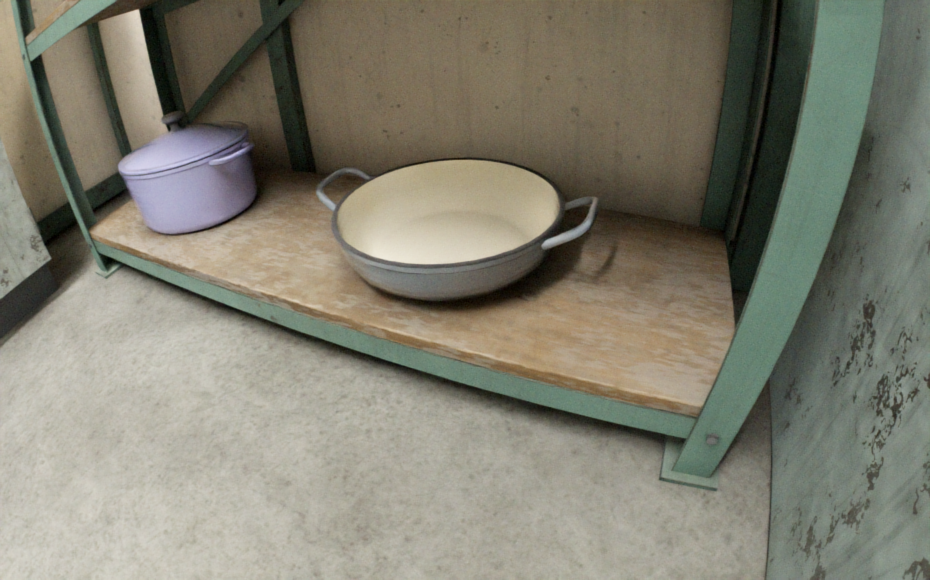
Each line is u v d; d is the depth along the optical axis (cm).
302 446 43.1
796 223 21.7
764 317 25.7
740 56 41.7
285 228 60.7
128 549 31.2
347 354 54.1
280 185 74.0
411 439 43.8
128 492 36.6
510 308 44.1
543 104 58.4
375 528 35.8
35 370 51.0
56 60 79.2
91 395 47.7
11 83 68.5
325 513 36.9
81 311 63.7
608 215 58.4
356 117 71.4
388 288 42.7
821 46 16.1
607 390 35.7
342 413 46.7
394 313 44.5
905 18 18.2
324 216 62.7
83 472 37.7
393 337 43.0
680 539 32.5
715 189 51.9
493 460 41.3
